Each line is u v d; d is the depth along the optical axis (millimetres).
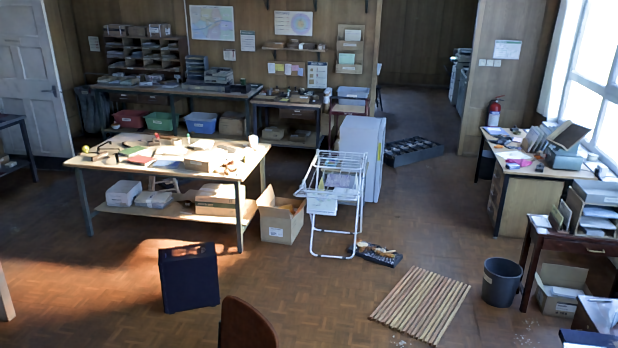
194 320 3286
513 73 6039
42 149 5671
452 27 10385
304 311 3398
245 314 2093
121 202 4397
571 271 3516
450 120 8313
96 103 6773
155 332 3168
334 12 6120
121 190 4409
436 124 8055
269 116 6835
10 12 5056
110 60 6688
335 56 6337
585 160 4427
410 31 10565
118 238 4299
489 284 3461
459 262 4047
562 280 3556
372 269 3917
